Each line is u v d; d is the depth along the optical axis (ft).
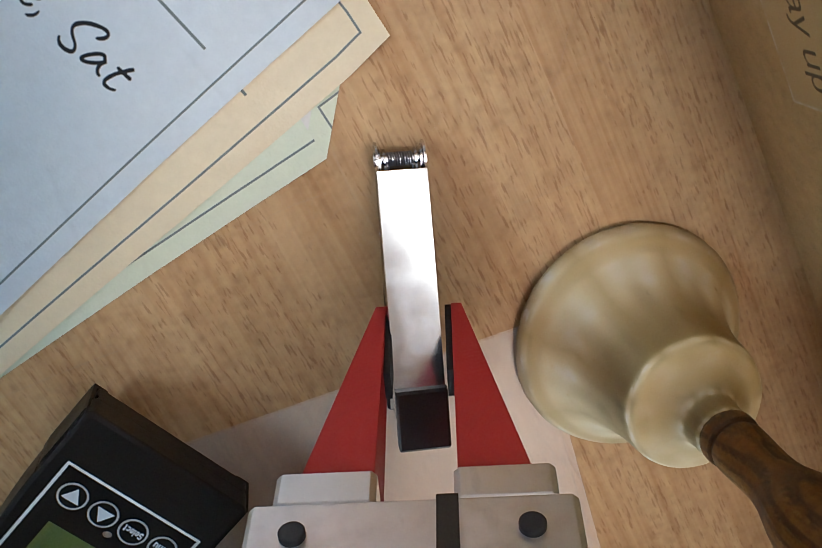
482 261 1.045
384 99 0.965
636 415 0.926
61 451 0.953
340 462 0.778
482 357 0.893
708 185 1.052
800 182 0.985
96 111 0.920
